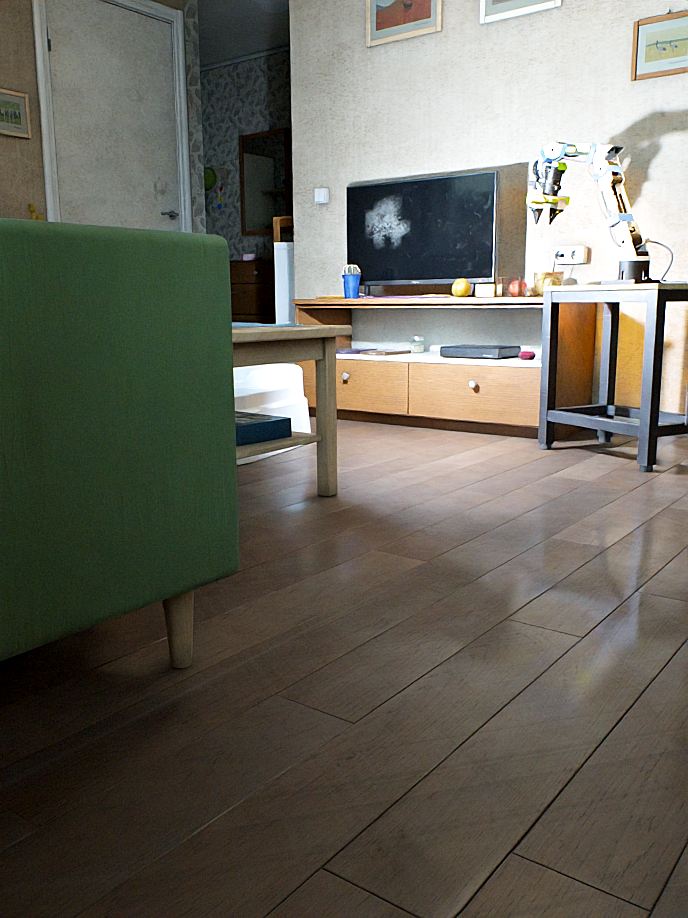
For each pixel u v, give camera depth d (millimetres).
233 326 2048
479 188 3204
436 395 3223
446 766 921
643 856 771
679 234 2991
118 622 1343
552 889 728
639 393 3166
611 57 3036
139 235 970
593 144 2678
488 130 3366
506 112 3309
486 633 1287
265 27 6238
